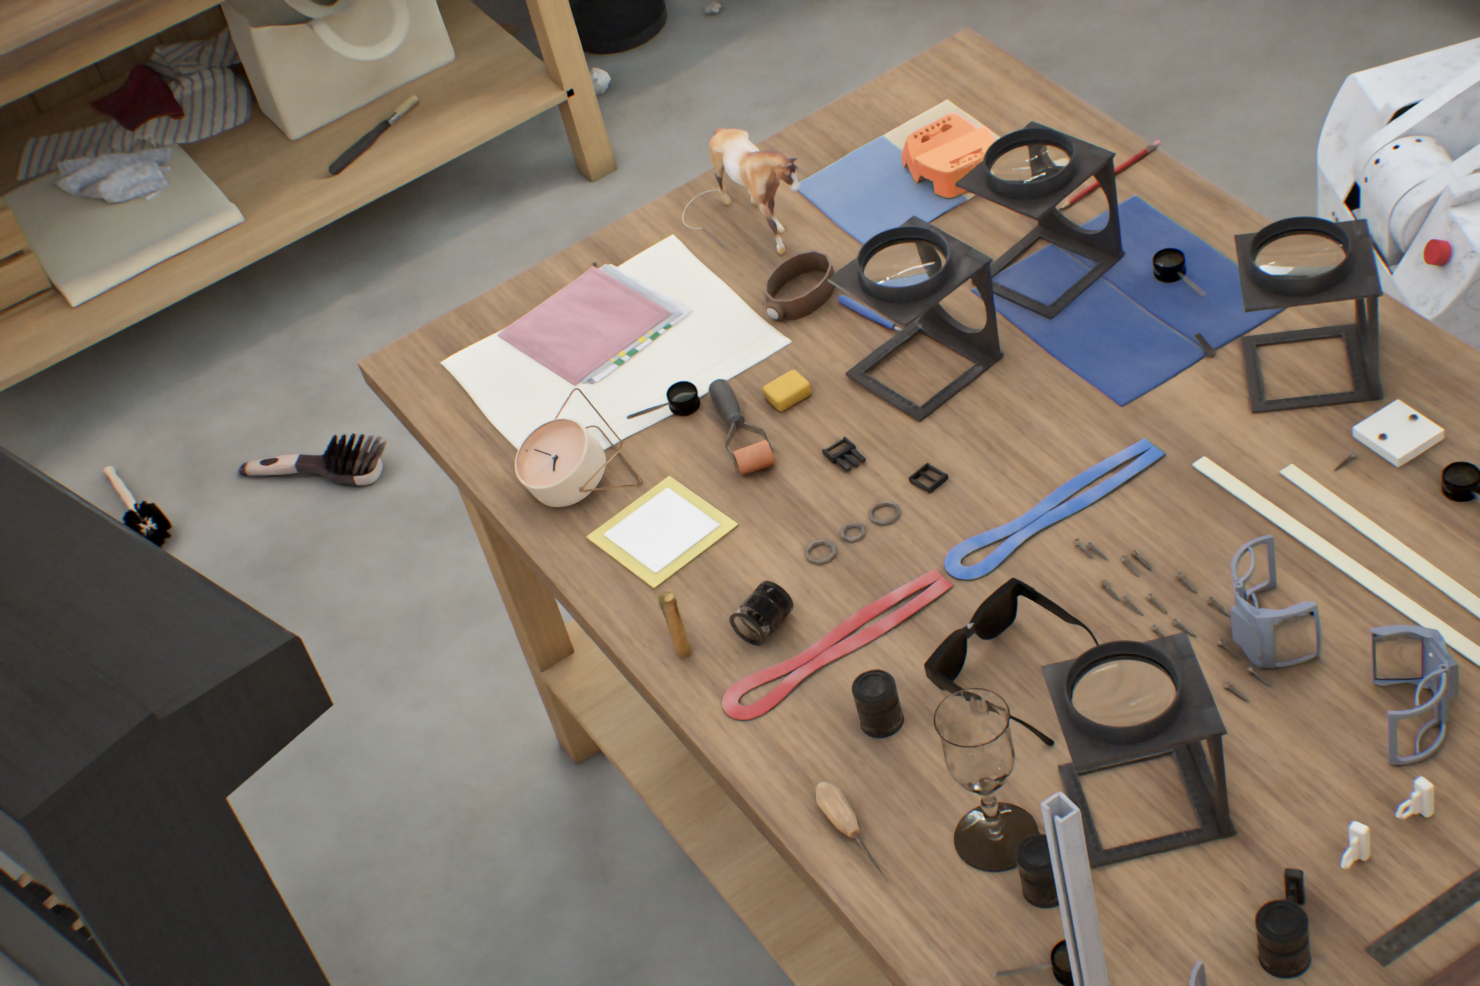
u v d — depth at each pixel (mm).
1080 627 2551
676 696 2590
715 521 2766
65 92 4875
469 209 4679
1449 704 2391
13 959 3523
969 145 3118
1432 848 2276
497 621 3855
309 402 4346
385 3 4516
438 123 4516
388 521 4076
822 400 2887
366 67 4540
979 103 3255
